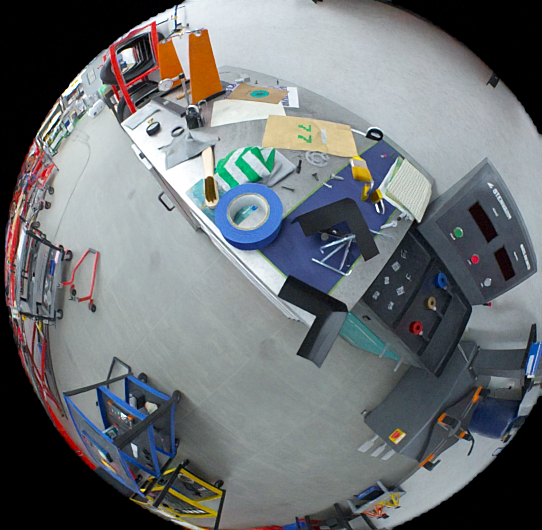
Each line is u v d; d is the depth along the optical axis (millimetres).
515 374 319
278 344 1230
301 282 386
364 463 1001
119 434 487
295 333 1254
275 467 971
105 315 1120
